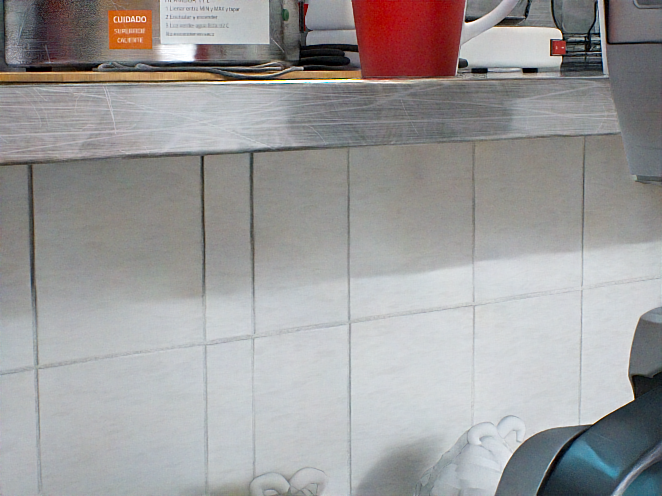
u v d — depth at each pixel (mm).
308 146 829
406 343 1744
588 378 1958
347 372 1694
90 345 1474
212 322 1566
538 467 782
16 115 714
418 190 1734
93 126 741
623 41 784
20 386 1429
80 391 1472
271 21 1193
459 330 1797
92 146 742
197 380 1561
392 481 1752
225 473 1595
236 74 810
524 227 1853
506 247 1836
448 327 1785
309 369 1655
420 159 1731
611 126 989
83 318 1466
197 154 784
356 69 1381
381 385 1726
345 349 1685
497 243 1825
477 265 1807
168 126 769
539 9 1778
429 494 1589
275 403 1630
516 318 1859
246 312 1593
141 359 1514
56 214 1436
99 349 1481
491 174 1808
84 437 1480
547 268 1887
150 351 1523
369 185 1686
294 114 820
